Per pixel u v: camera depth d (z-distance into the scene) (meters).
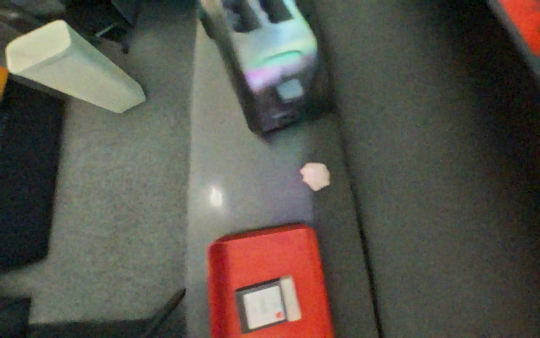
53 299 0.821
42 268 0.856
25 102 0.910
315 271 0.249
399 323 0.210
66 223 0.922
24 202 0.829
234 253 0.262
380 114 0.221
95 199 0.963
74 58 0.696
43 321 0.792
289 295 0.236
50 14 0.830
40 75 0.673
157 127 1.093
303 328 0.238
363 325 0.244
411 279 0.187
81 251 0.888
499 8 0.062
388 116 0.206
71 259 0.875
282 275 0.256
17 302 0.763
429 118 0.152
